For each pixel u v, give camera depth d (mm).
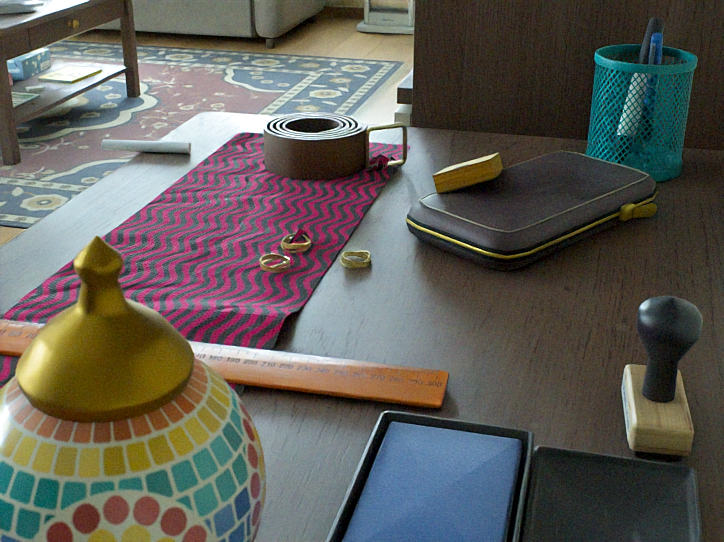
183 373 283
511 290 621
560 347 554
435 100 991
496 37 951
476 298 610
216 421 288
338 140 792
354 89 4117
